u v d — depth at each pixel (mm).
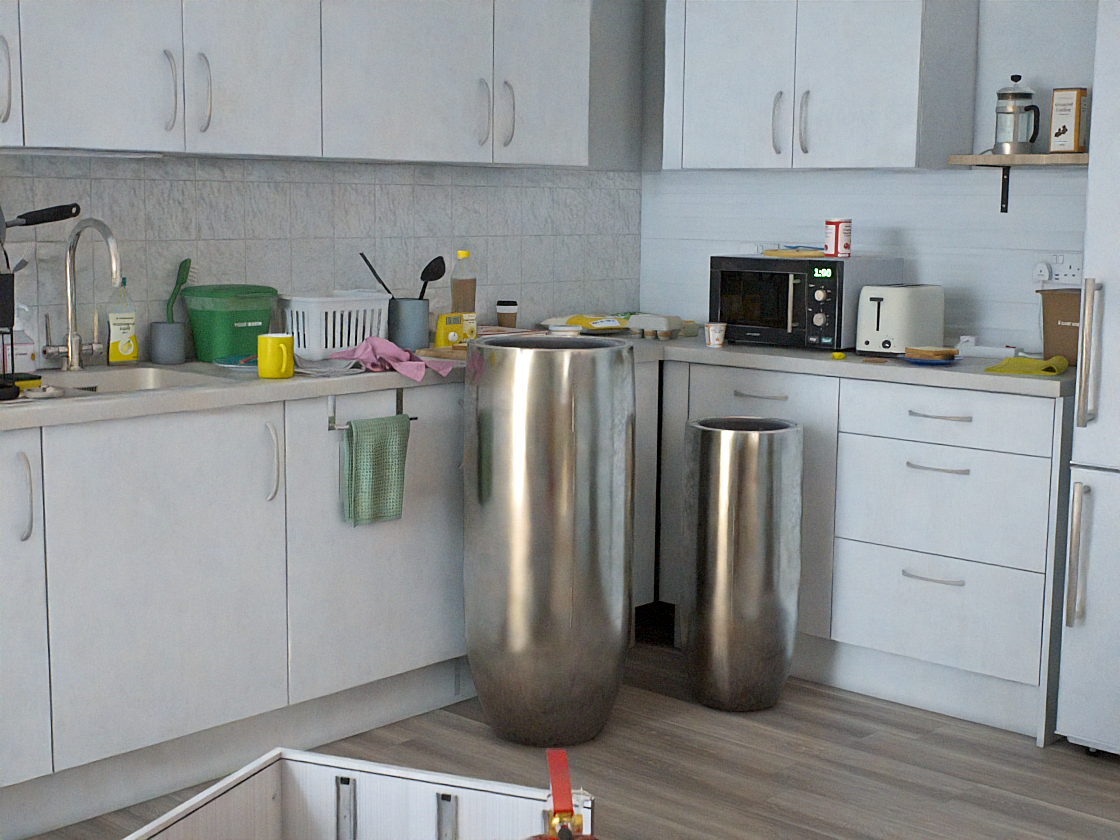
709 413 4439
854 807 3453
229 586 3470
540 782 3581
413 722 3983
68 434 3137
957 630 3974
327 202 4294
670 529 4576
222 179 4032
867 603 4146
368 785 2583
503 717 3795
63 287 3730
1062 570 3821
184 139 3580
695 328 4817
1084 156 4021
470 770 3652
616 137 5172
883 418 4060
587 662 3726
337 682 3734
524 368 3611
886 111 4281
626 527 3763
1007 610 3875
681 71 4736
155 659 3345
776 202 4922
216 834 2471
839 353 4170
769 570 3983
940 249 4555
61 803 3291
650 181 5254
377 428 3664
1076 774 3669
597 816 3387
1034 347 4388
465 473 3783
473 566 3762
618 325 4838
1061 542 3800
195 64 3574
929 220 4570
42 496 3109
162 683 3365
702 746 3830
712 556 3994
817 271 4320
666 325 4643
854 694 4249
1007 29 4360
